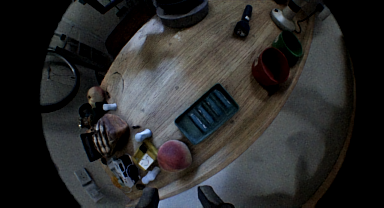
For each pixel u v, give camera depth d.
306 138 0.067
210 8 0.247
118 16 1.220
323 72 0.077
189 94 0.245
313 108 0.080
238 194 0.088
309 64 0.133
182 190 0.179
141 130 0.258
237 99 0.231
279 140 0.114
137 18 1.339
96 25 0.948
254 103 0.226
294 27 0.181
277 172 0.073
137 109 0.261
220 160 0.184
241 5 0.234
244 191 0.087
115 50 1.363
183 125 0.240
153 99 0.256
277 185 0.057
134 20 1.346
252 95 0.227
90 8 0.500
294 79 0.157
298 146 0.072
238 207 0.066
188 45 0.249
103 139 0.172
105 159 0.285
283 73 0.178
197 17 0.225
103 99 0.269
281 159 0.084
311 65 0.123
